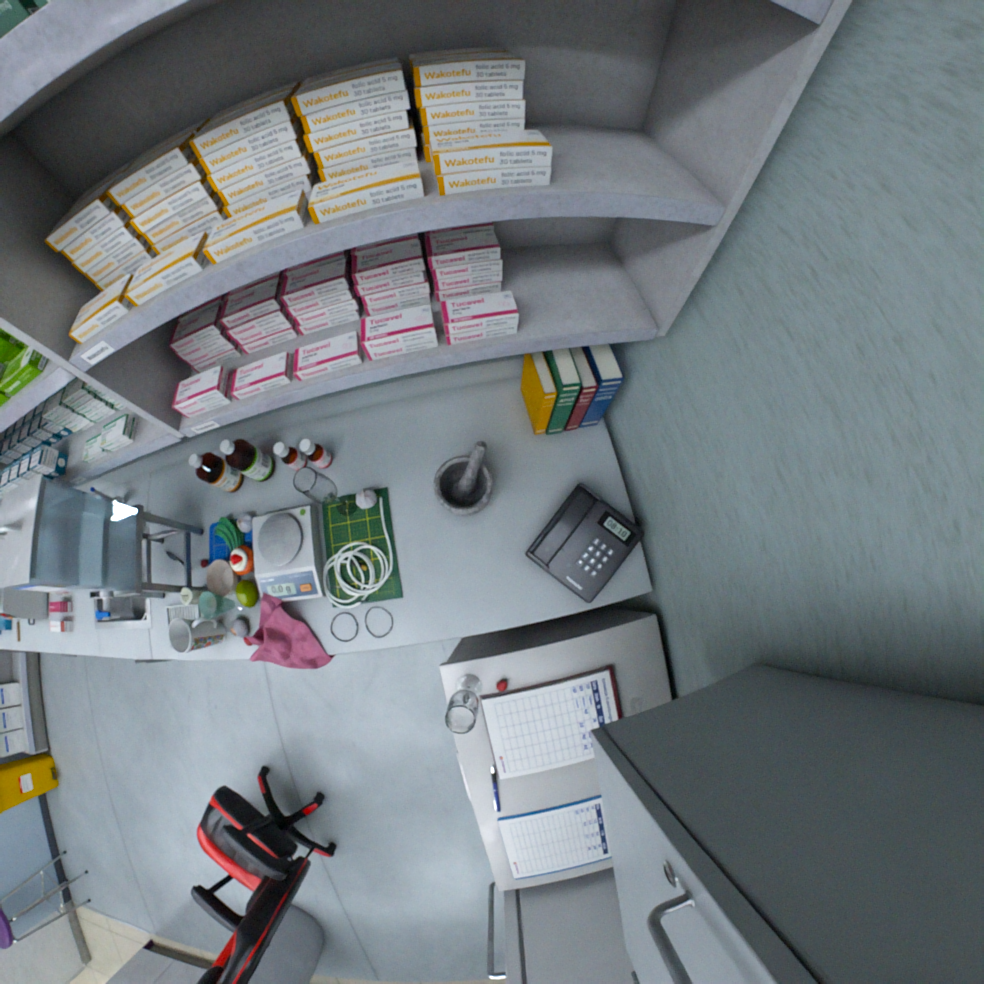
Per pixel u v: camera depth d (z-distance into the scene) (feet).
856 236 0.564
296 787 4.335
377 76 0.562
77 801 3.399
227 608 2.479
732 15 0.375
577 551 2.508
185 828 3.730
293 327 1.517
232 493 2.765
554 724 2.227
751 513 1.435
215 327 1.302
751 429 1.341
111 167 0.575
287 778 4.376
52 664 4.443
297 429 2.931
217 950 2.677
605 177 0.871
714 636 1.841
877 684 0.699
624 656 2.413
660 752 0.981
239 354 1.530
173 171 0.584
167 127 0.575
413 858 4.012
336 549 2.630
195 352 1.386
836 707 0.730
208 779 4.191
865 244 0.547
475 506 2.420
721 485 1.644
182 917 2.861
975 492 0.405
